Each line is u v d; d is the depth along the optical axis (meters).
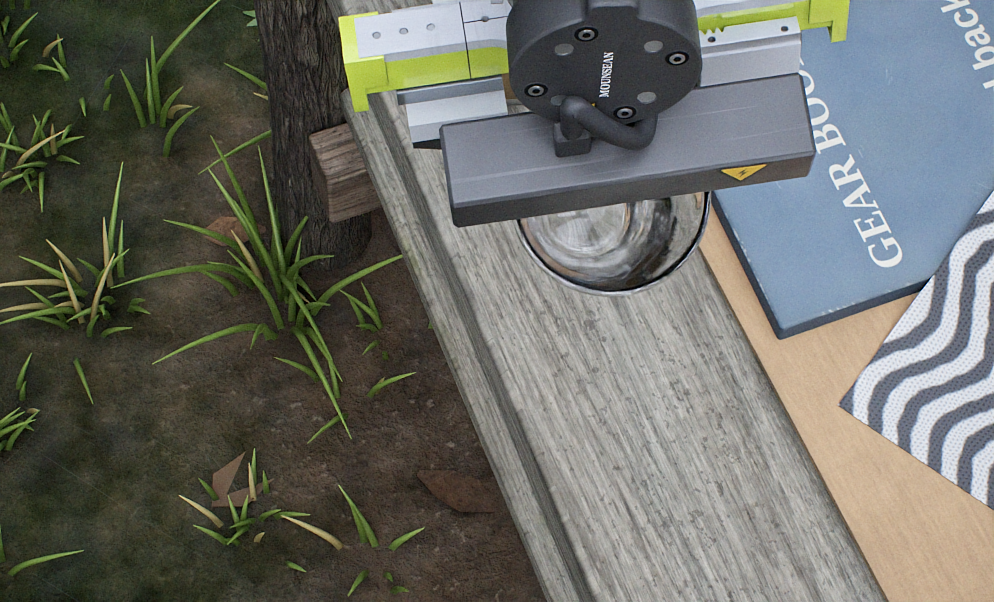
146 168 1.979
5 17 2.028
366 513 1.852
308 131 1.750
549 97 0.789
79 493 1.853
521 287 1.116
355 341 1.916
